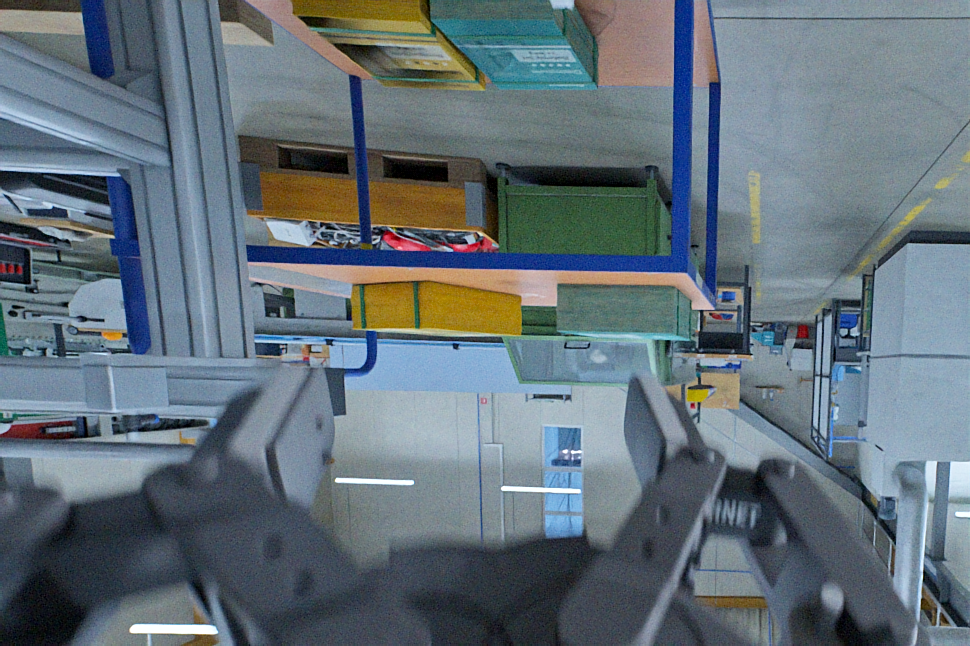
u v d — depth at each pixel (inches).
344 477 524.72
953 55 66.73
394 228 106.68
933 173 105.86
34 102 26.97
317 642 2.53
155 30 31.50
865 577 4.11
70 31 63.65
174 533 3.29
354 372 60.95
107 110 29.49
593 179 114.98
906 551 157.79
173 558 3.62
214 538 3.01
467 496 522.34
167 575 3.65
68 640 3.38
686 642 3.35
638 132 91.08
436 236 109.45
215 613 3.35
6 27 63.68
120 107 30.02
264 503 3.52
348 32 46.03
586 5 47.17
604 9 47.59
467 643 3.04
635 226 108.11
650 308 45.37
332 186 102.22
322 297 143.33
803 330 479.28
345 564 3.03
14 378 25.45
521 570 3.54
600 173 111.23
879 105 79.49
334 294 58.27
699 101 79.83
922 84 73.46
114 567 3.45
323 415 5.14
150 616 380.39
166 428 299.39
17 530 3.06
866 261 192.96
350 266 39.85
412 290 46.61
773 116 83.89
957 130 86.95
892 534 369.61
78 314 135.79
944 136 89.26
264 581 2.85
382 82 53.84
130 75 31.13
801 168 105.30
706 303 56.87
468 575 3.42
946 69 69.77
